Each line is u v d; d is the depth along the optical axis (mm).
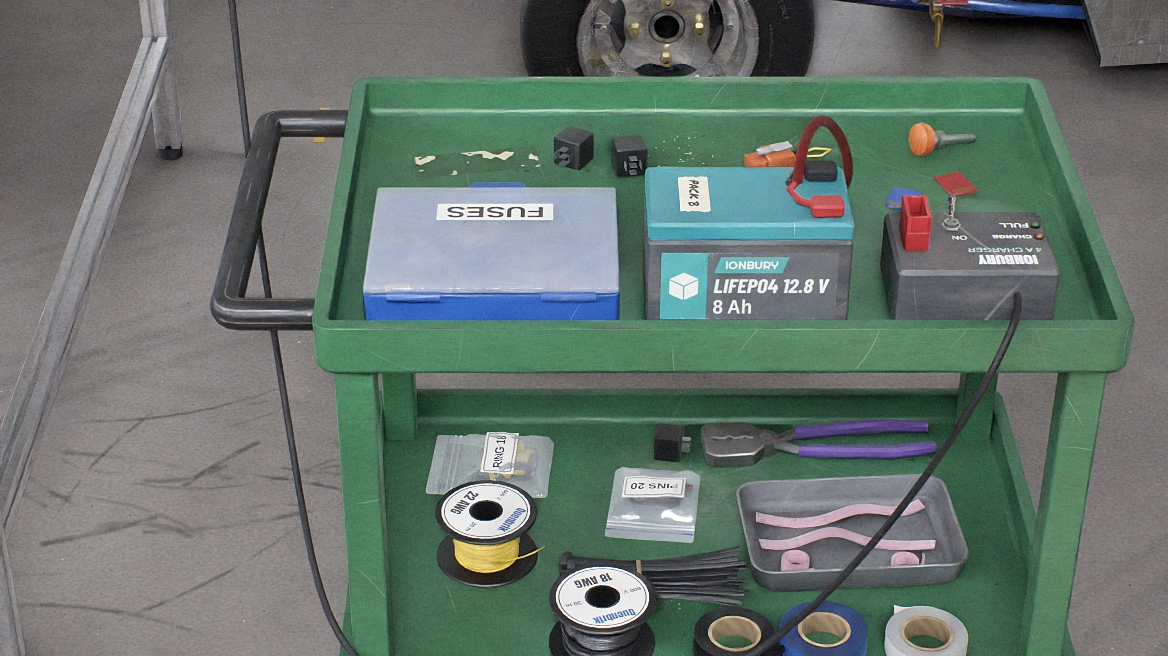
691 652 1861
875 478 2015
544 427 2127
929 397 2124
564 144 1860
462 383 3057
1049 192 1838
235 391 3039
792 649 1839
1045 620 1786
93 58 3877
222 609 2662
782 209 1631
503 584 1930
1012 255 1661
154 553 2749
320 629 2633
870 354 1627
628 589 1851
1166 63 3874
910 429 2114
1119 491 2860
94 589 2692
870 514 2011
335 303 1673
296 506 2828
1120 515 2819
